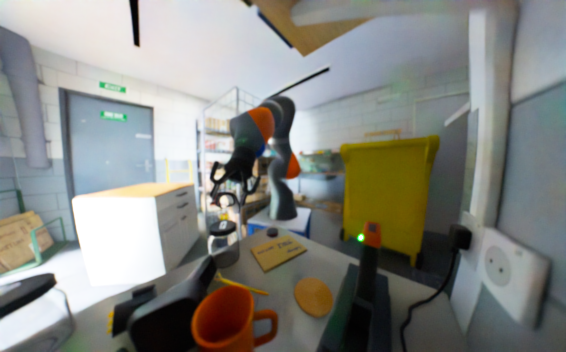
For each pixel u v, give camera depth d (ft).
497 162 0.492
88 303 2.312
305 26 0.498
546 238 0.324
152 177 6.660
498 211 0.498
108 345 0.497
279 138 2.588
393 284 0.921
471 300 0.572
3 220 3.002
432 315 0.669
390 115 6.674
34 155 3.496
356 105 7.762
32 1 2.653
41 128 3.598
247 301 0.597
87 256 2.641
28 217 3.418
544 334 0.320
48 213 3.895
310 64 5.453
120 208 2.825
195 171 8.210
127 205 2.868
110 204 2.754
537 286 0.324
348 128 8.175
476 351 0.491
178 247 3.958
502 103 0.468
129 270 2.946
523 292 0.340
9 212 3.258
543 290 0.327
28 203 3.609
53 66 3.792
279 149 2.696
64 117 4.075
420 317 0.669
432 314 0.675
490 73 0.494
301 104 9.372
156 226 3.092
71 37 3.341
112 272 2.826
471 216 0.654
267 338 0.540
